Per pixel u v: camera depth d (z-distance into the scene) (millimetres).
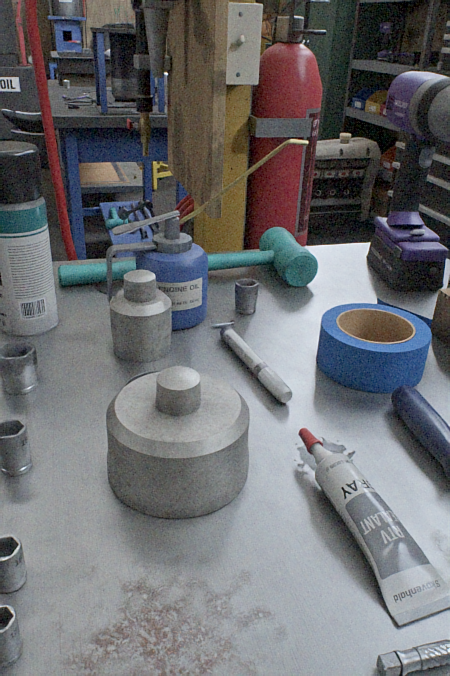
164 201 4382
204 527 409
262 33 5880
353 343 560
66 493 434
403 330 614
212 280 810
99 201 4319
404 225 841
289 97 981
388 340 635
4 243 594
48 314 651
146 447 394
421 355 565
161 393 416
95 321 686
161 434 399
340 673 319
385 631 342
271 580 372
